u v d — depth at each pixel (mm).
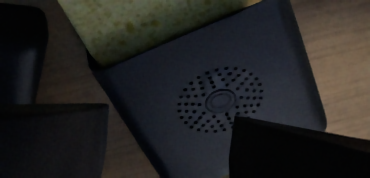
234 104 222
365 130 282
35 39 197
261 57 211
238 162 124
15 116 76
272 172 104
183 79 210
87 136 112
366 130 282
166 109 217
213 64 209
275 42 208
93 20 196
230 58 209
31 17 203
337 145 80
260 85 219
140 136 224
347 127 278
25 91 206
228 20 198
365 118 277
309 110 232
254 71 214
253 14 199
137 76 206
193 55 205
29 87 207
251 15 199
